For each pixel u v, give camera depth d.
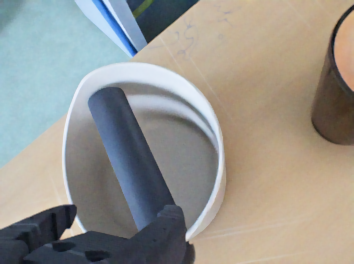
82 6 1.153
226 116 0.277
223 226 0.251
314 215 0.240
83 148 0.237
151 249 0.096
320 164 0.249
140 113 0.260
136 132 0.192
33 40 1.337
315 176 0.248
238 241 0.246
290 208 0.245
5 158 1.200
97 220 0.231
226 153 0.268
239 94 0.280
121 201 0.271
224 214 0.254
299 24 0.287
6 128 1.238
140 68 0.187
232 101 0.280
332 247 0.232
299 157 0.254
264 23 0.295
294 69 0.276
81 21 1.312
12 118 1.245
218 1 0.312
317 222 0.238
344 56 0.160
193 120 0.248
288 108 0.267
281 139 0.261
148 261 0.088
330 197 0.241
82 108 0.212
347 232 0.232
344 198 0.239
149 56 0.311
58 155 0.301
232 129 0.272
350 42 0.162
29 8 1.394
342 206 0.238
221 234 0.250
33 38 1.340
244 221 0.249
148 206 0.172
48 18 1.354
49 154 0.303
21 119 1.235
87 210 0.227
